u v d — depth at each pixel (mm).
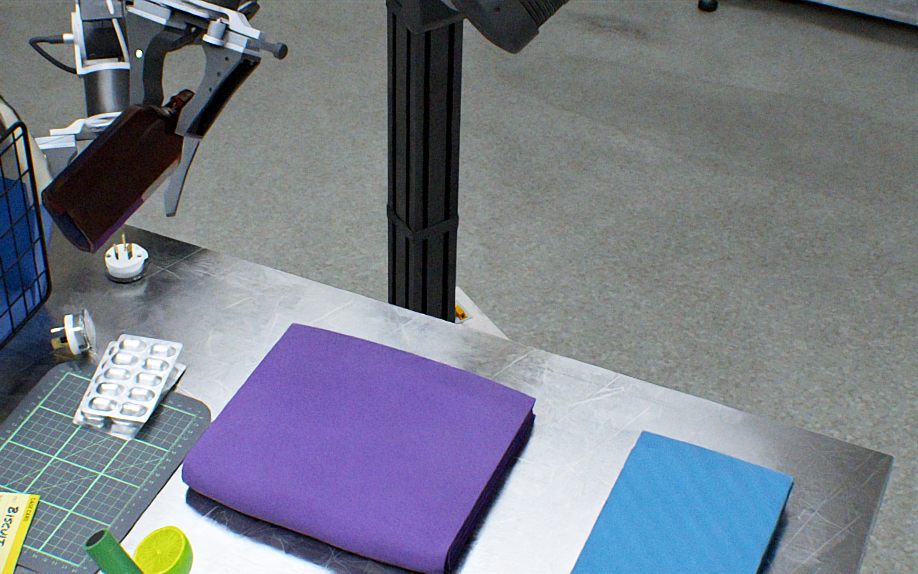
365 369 1658
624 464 1604
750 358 3073
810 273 3253
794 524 1571
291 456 1565
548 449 1636
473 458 1575
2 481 1588
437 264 2100
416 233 2047
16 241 1752
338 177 3449
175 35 1438
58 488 1583
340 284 3203
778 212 3391
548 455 1630
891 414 2973
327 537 1519
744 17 3930
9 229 1632
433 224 2057
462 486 1547
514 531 1558
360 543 1508
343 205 3381
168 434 1638
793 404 2987
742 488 1554
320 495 1529
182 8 1398
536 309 3161
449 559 1508
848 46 3847
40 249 1726
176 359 1719
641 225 3352
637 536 1508
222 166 3469
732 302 3186
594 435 1651
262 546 1539
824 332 3129
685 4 3967
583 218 3365
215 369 1709
